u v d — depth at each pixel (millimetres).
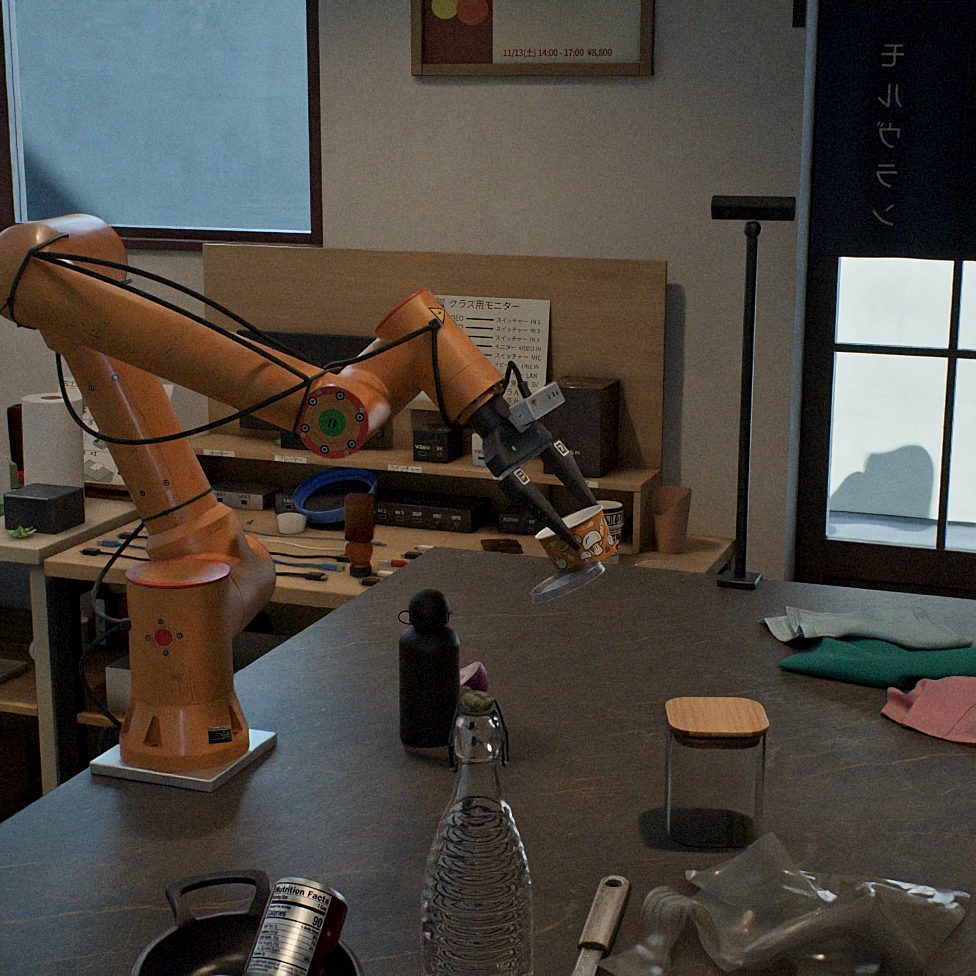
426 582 2725
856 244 3222
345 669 2317
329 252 3652
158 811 1861
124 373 2023
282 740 2064
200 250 3797
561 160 3479
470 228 3578
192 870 1721
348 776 1957
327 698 2207
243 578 2040
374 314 3646
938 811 1866
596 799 1895
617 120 3421
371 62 3577
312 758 2009
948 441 3457
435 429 3555
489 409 1929
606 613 2566
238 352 1861
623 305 3450
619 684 2261
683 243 3427
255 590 2066
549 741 2063
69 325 1874
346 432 1844
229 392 1864
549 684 2260
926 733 2083
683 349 3473
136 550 3408
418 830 1815
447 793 1911
